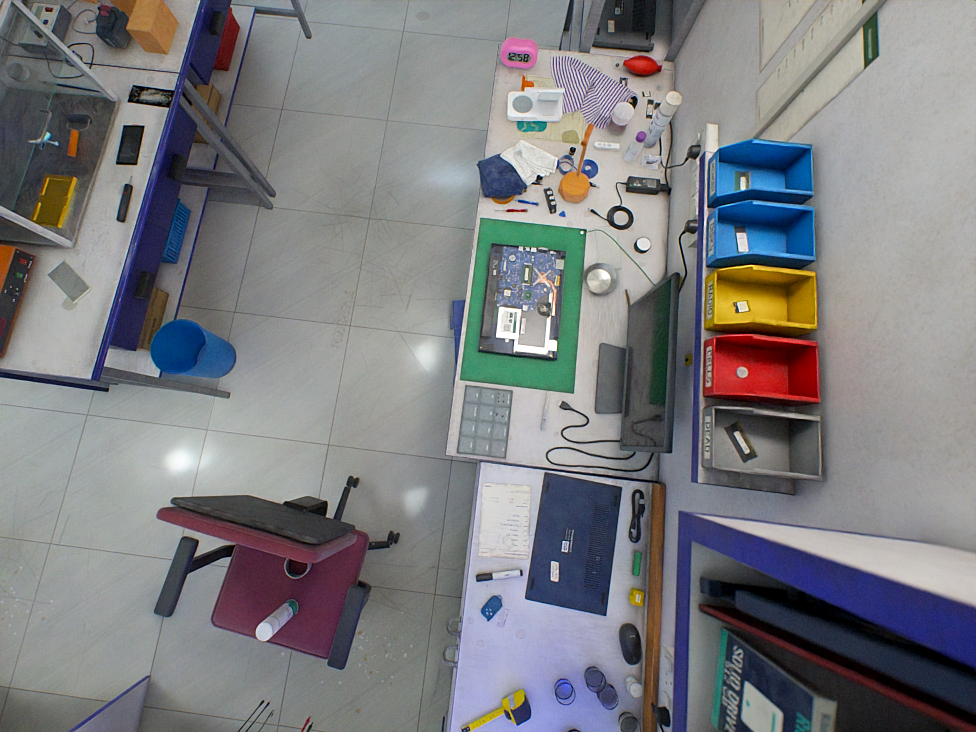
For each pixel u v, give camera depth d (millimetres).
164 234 1540
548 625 1183
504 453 1266
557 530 1226
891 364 585
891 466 568
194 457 2013
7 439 2030
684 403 1156
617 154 1452
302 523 1160
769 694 393
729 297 788
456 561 1927
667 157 1450
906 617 250
